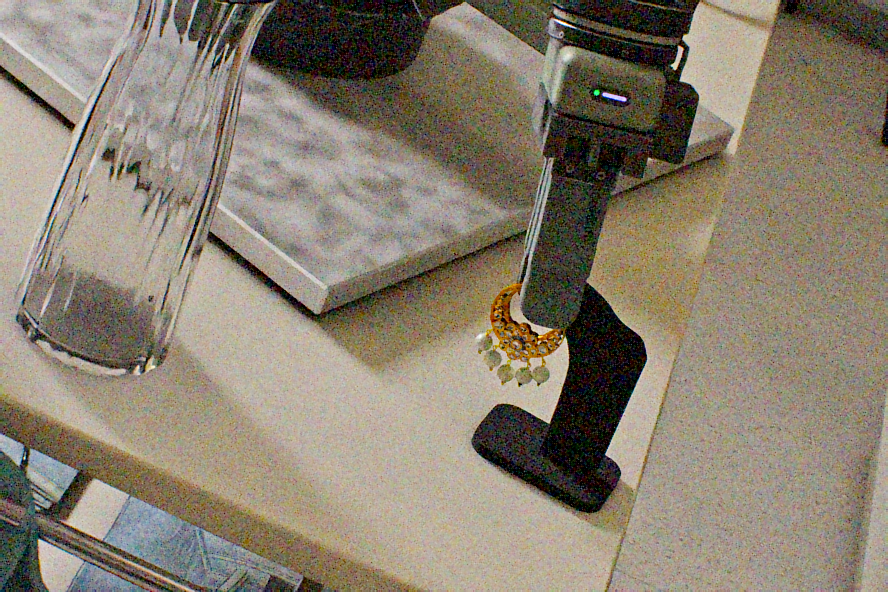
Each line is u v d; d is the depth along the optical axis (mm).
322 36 1344
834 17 4144
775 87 3820
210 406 1089
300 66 1353
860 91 3947
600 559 1100
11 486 1032
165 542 1890
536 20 1333
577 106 1040
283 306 1183
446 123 1369
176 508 1042
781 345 3092
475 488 1111
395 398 1151
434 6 1081
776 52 3950
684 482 2729
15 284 1112
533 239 1087
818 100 3843
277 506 1044
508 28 1346
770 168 3547
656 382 1254
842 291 3291
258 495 1046
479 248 1292
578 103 1040
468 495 1105
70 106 1246
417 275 1256
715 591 2566
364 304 1213
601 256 1349
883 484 2648
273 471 1065
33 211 1171
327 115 1323
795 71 3911
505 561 1072
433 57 1437
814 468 2861
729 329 3077
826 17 4147
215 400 1094
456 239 1261
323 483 1071
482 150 1357
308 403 1120
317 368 1148
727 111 1587
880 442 2899
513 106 1420
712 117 1515
